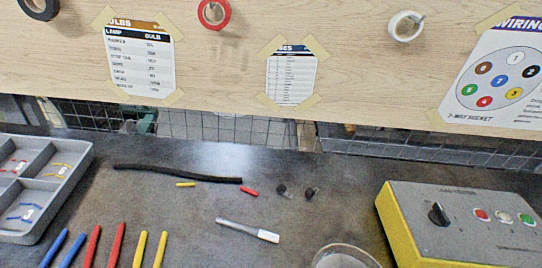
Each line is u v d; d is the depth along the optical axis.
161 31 0.586
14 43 0.642
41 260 0.529
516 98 0.596
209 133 2.162
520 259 0.470
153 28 0.584
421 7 0.508
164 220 0.604
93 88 0.697
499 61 0.552
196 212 0.623
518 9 0.493
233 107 0.688
